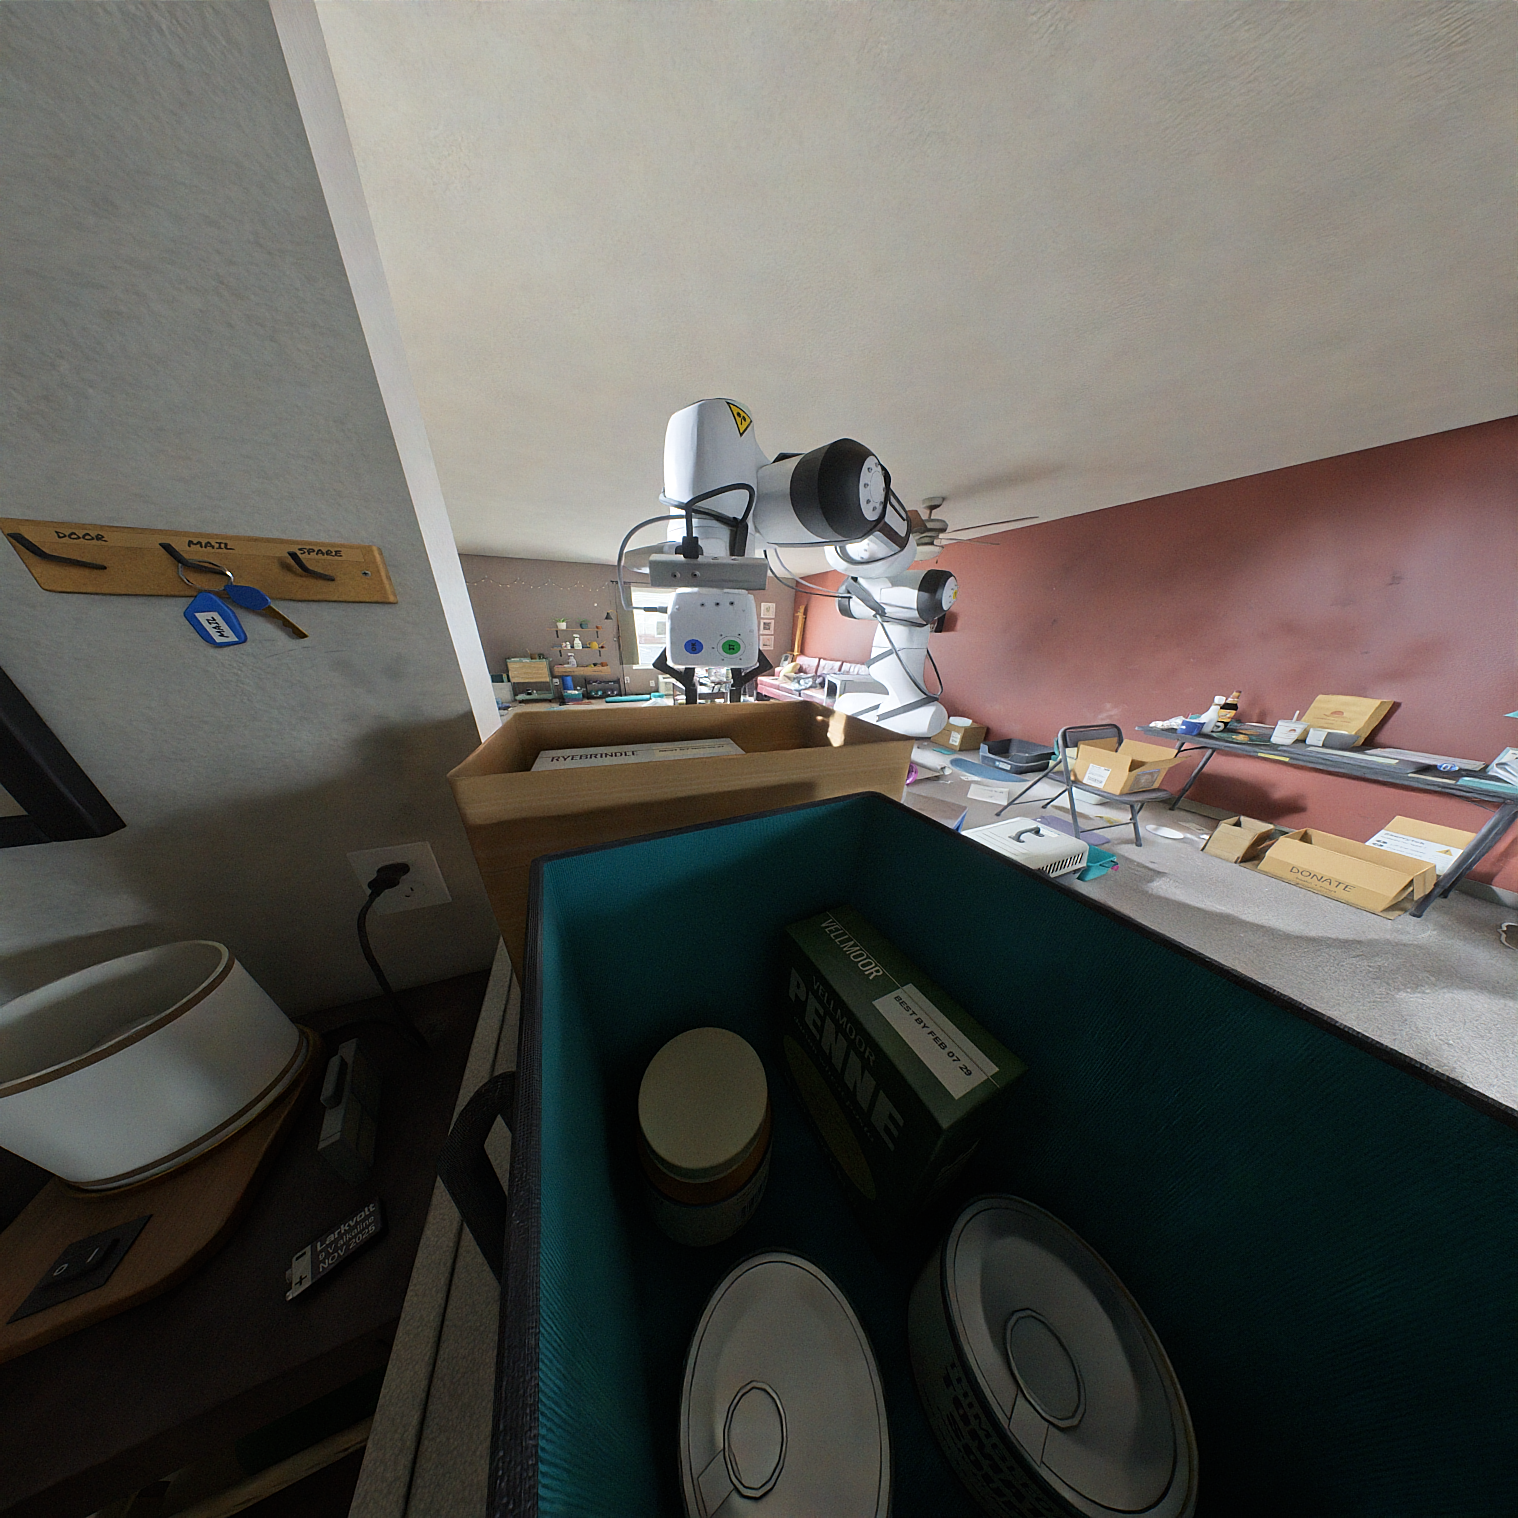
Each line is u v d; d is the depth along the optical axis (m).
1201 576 2.328
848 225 0.855
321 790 0.379
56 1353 0.239
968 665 3.831
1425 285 0.972
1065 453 1.904
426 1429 0.171
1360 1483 0.115
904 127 0.688
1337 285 0.977
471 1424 0.172
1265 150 0.710
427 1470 0.163
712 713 0.437
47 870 0.332
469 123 0.694
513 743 0.349
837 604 0.779
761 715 0.458
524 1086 0.089
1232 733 2.017
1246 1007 0.121
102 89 0.212
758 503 0.397
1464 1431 0.099
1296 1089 0.115
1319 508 1.934
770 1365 0.171
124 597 0.287
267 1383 0.232
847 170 0.754
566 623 5.637
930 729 0.822
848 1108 0.216
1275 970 1.307
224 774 0.348
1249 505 2.130
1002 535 3.361
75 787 0.308
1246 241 0.873
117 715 0.310
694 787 0.258
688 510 0.270
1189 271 0.947
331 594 0.316
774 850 0.240
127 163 0.223
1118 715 2.789
